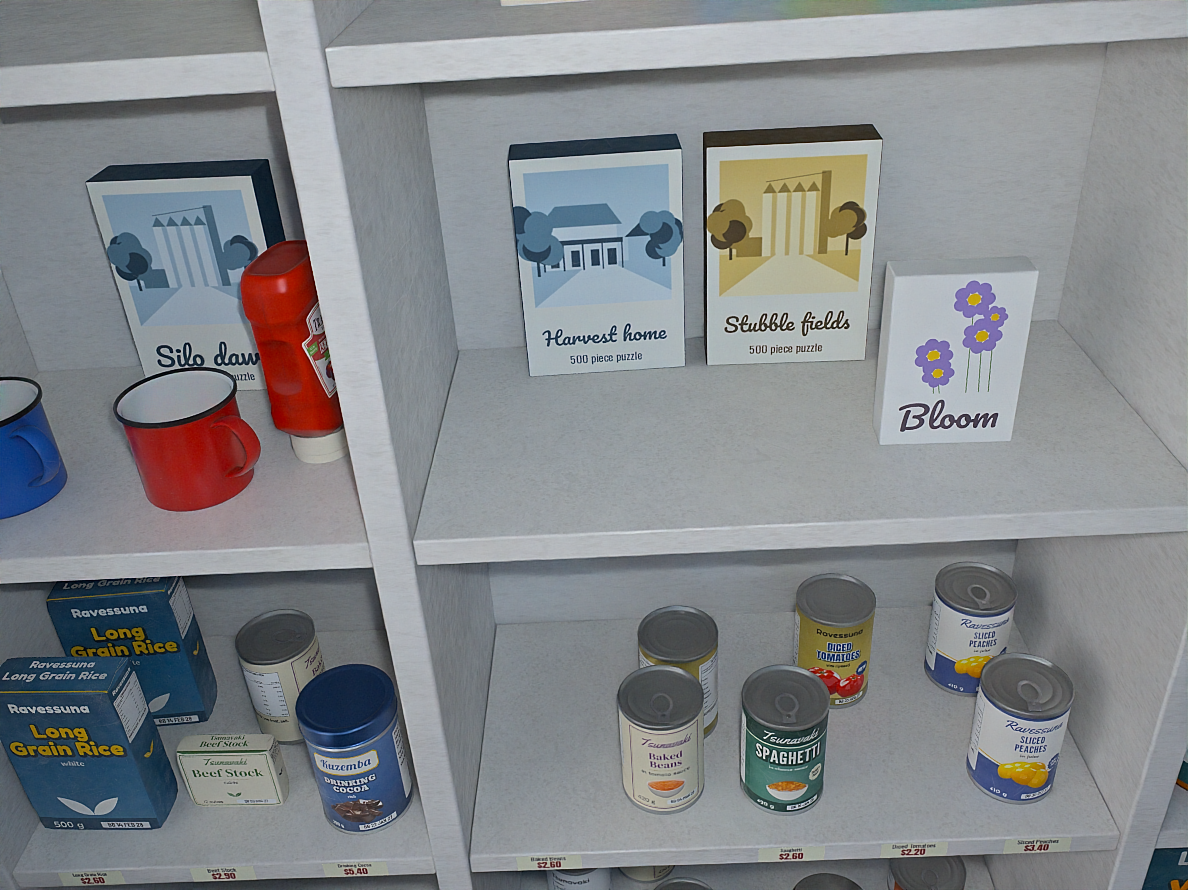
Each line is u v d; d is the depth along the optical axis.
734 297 0.925
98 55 0.605
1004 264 0.766
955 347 0.785
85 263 0.976
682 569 1.154
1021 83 0.891
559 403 0.917
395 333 0.740
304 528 0.781
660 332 0.943
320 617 1.191
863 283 0.914
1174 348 0.790
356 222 0.644
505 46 0.586
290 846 0.954
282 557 0.766
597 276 0.914
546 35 0.583
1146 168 0.819
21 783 0.953
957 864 1.248
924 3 0.594
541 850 0.935
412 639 0.800
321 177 0.620
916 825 0.935
